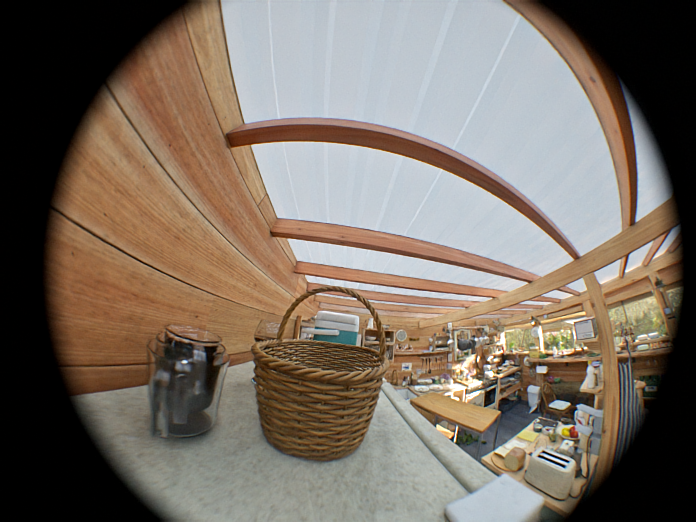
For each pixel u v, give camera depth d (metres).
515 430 0.906
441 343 2.571
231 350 0.374
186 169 0.148
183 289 0.201
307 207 0.583
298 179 0.457
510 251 0.709
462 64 0.108
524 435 0.387
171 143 0.091
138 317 0.087
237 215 0.367
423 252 0.679
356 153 0.389
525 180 0.313
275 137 0.248
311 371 0.140
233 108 0.179
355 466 0.103
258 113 0.231
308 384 0.138
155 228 0.119
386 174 0.430
